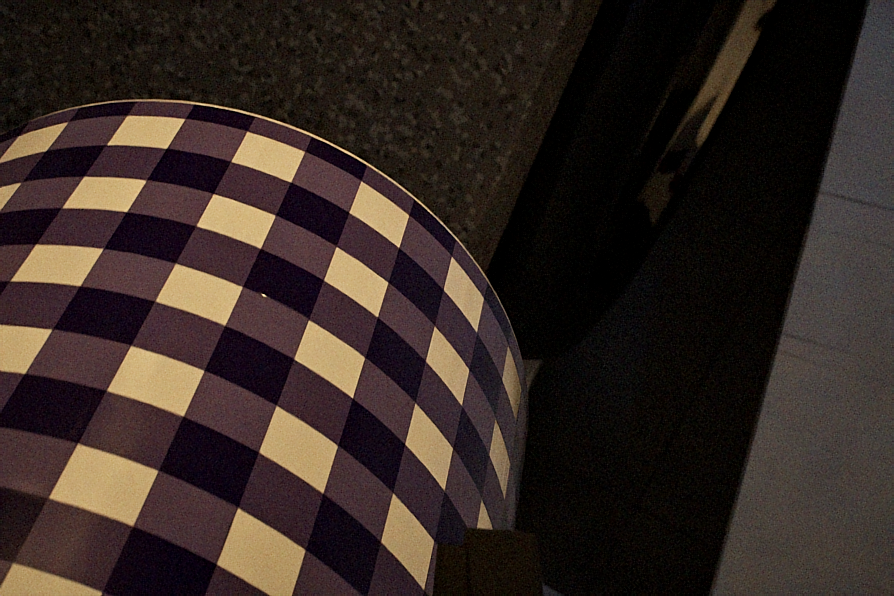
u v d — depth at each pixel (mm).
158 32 474
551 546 1531
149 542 104
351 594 114
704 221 1363
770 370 566
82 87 491
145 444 111
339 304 136
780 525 583
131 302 124
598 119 677
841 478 568
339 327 134
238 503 111
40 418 111
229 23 463
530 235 722
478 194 449
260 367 124
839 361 554
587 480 1491
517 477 161
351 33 449
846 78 522
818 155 1305
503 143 441
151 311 124
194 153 146
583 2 432
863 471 564
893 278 537
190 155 146
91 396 114
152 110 154
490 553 100
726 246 1362
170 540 105
